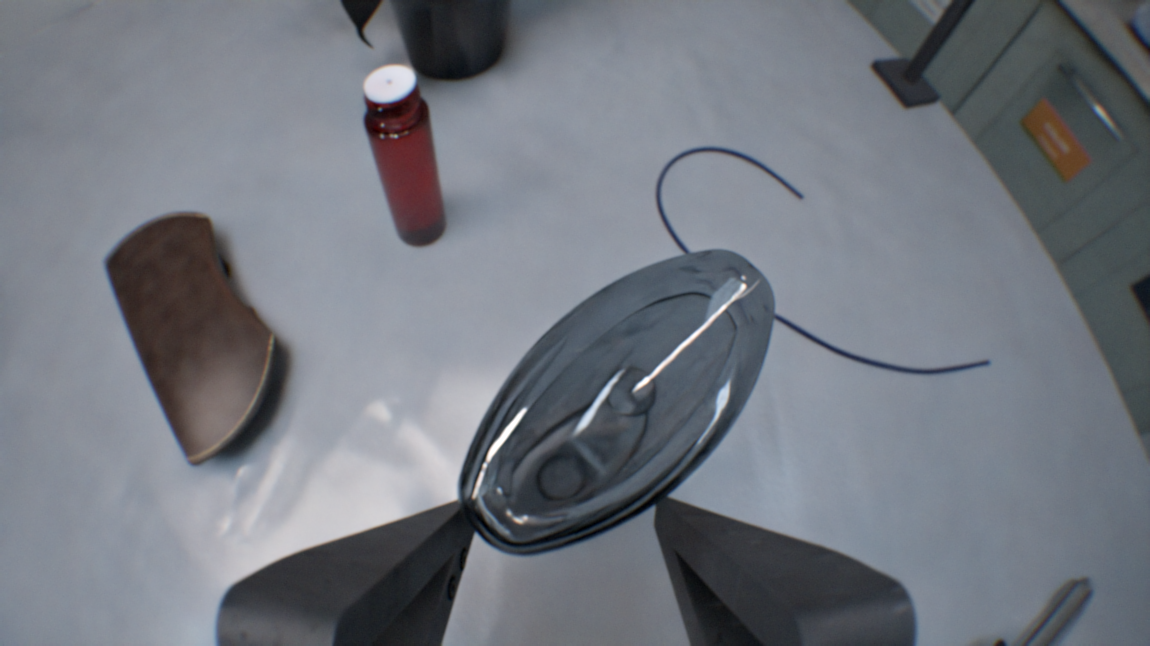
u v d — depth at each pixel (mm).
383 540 95
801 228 373
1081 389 352
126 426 266
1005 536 295
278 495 267
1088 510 307
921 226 392
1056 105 701
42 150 339
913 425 322
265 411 284
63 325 284
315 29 412
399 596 84
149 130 355
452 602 115
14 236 304
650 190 370
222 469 267
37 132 347
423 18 329
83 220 317
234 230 327
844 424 318
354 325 311
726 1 481
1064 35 621
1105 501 312
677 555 119
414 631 99
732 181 382
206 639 228
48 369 270
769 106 421
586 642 256
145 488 255
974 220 406
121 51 393
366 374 300
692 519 113
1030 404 339
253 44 401
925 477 308
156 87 375
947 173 424
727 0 482
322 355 301
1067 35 616
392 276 325
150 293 268
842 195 392
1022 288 384
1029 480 314
